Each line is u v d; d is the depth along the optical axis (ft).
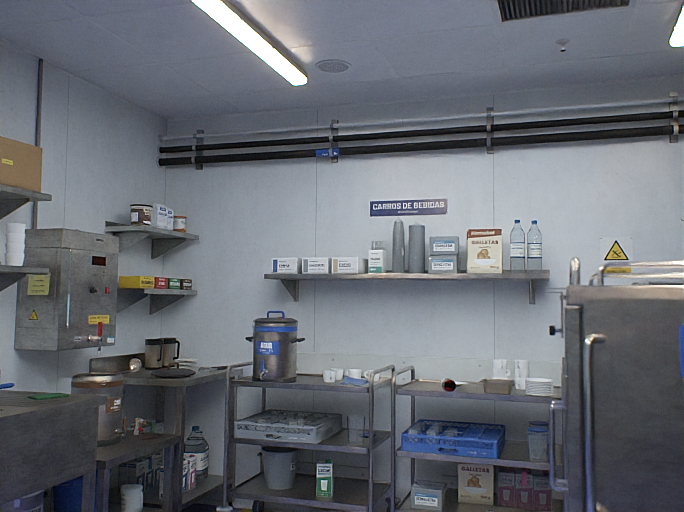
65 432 9.583
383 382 12.877
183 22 10.455
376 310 14.053
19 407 9.255
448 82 13.093
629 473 5.675
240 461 14.761
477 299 13.430
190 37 11.037
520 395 11.464
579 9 9.943
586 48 11.340
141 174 14.957
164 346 14.815
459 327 13.501
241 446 14.779
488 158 13.557
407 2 9.662
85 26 10.686
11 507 9.550
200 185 15.549
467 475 12.250
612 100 12.916
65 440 9.583
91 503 10.205
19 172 10.393
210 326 15.218
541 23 10.349
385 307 13.998
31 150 10.623
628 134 12.486
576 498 5.792
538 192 13.213
